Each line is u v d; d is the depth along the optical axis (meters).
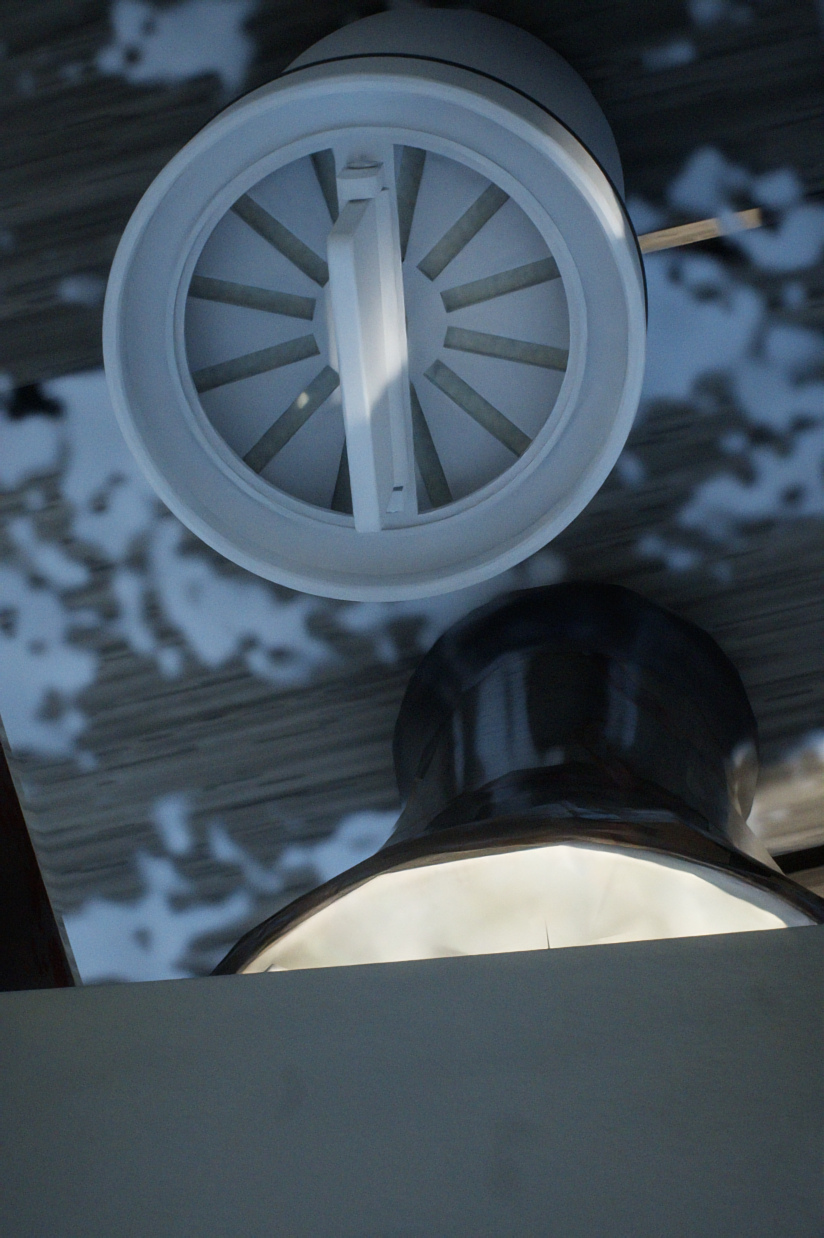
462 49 0.390
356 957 0.310
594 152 0.387
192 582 0.470
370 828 0.478
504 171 0.342
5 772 0.888
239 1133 0.119
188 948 0.485
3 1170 0.117
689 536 0.465
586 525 0.465
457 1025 0.126
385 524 0.353
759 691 0.470
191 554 0.470
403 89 0.335
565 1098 0.119
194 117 0.453
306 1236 0.111
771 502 0.462
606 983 0.128
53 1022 0.129
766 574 0.466
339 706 0.474
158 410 0.351
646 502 0.464
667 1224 0.109
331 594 0.350
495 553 0.350
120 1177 0.116
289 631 0.471
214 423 0.357
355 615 0.470
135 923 0.484
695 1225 0.109
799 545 0.464
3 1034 0.129
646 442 0.462
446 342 0.355
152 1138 0.119
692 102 0.449
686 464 0.462
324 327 0.354
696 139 0.450
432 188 0.349
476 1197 0.112
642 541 0.465
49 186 0.457
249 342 0.355
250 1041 0.126
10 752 0.480
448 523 0.352
